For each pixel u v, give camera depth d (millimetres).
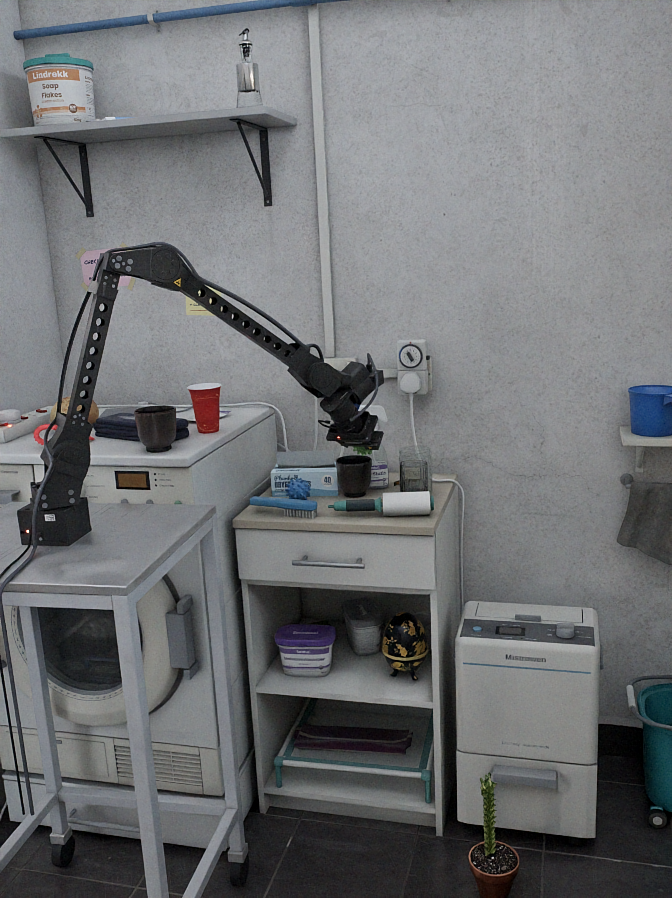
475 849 1898
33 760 2124
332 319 2256
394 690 2060
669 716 2232
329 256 2218
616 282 2073
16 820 2186
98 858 2065
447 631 2113
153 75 2233
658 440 1998
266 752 2195
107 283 1543
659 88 1949
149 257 1545
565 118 2013
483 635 1955
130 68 2243
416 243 2169
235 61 2171
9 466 1926
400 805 2089
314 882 1953
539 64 1999
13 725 2114
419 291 2197
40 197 2381
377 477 2152
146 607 1872
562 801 1981
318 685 2101
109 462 1846
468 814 2051
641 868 1947
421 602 2379
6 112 2232
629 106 1973
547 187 2060
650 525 2125
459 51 2035
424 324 2214
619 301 2082
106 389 2492
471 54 2030
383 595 2403
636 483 2111
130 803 1959
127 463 1836
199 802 1931
